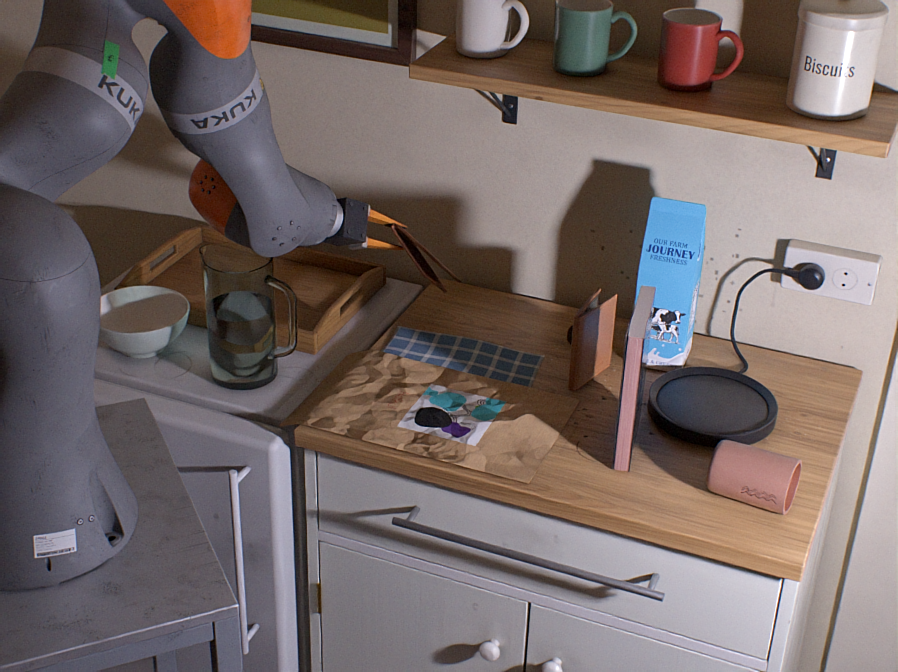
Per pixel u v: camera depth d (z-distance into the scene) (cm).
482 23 192.3
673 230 195.7
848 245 200.2
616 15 187.8
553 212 216.8
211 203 185.2
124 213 251.9
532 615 190.6
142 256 255.2
